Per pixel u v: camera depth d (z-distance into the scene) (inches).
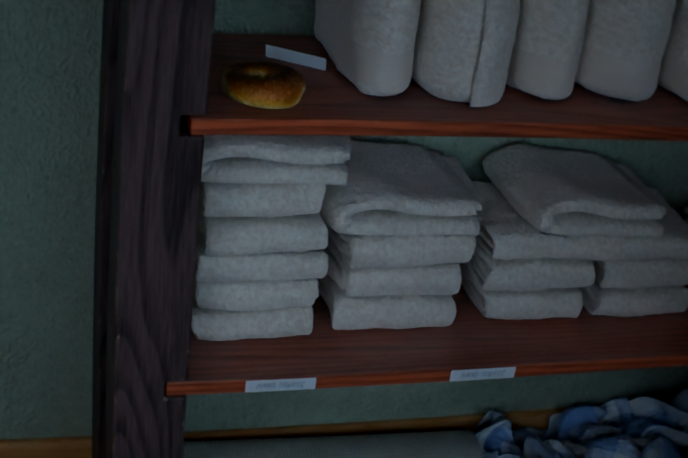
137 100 47.89
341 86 54.56
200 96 48.53
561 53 54.37
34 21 57.38
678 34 57.77
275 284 58.20
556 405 78.86
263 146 54.74
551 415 78.53
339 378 57.66
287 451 69.51
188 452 68.23
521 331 63.26
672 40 58.34
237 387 56.37
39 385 67.74
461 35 52.81
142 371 54.35
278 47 56.42
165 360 54.37
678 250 64.37
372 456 70.53
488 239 62.43
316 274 58.05
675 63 58.32
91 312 66.30
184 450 68.69
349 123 51.09
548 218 61.03
